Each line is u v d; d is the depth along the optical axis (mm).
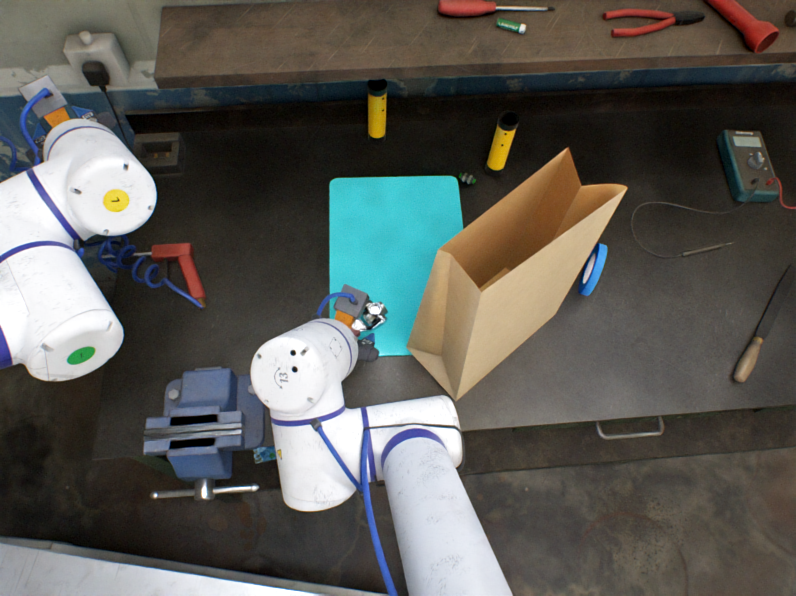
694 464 1835
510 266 1096
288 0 1002
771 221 1178
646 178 1217
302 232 1142
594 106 1272
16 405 1866
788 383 1030
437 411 762
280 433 740
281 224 1148
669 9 1016
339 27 977
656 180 1216
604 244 1145
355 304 870
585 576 1689
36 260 611
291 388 712
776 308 1083
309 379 705
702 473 1823
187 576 1038
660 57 967
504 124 1064
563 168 810
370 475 750
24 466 1786
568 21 997
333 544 1712
